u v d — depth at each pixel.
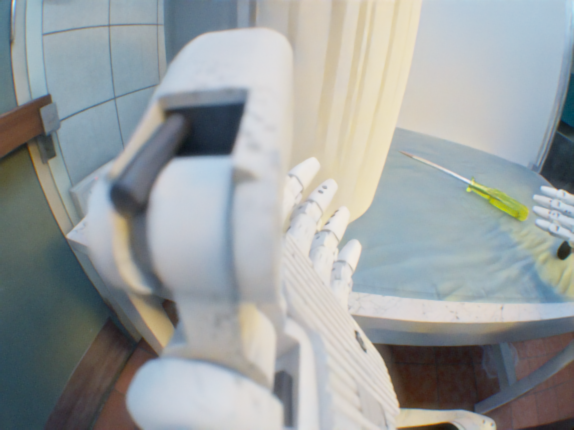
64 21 0.270
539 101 0.458
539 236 0.270
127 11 0.424
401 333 0.205
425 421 0.359
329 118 0.179
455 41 0.467
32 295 0.340
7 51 0.176
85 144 0.460
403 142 0.538
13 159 0.274
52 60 0.290
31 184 0.331
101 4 0.337
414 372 0.731
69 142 0.410
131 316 0.321
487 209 0.322
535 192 0.419
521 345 0.726
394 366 0.760
